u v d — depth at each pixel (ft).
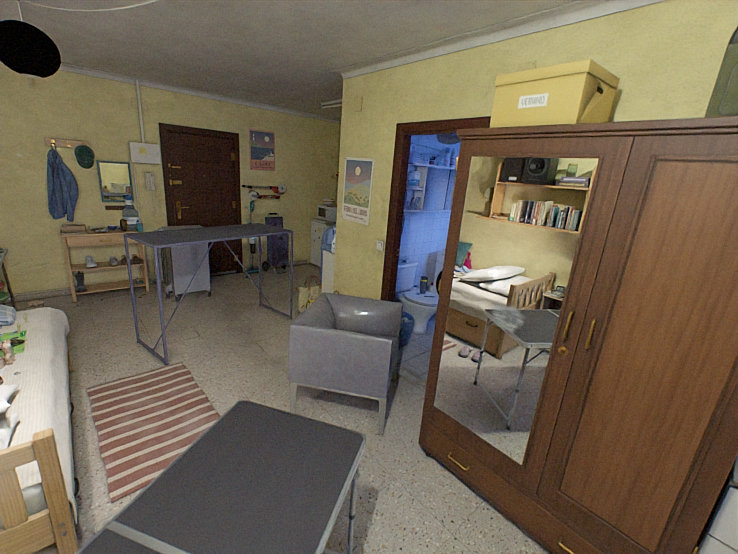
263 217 18.330
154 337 11.018
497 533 5.693
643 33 5.090
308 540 3.149
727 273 3.388
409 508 6.003
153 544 3.014
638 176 3.824
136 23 7.833
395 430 7.815
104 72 12.678
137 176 14.247
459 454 6.268
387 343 6.980
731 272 3.366
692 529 3.862
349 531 4.765
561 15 5.795
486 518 5.933
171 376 9.080
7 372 5.689
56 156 12.306
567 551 4.972
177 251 13.498
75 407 7.750
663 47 4.946
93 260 13.497
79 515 5.462
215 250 17.106
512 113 5.194
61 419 5.251
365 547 5.321
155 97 13.959
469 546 5.456
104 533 3.074
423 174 12.508
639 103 5.227
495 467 5.733
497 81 5.304
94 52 10.375
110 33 8.621
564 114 4.634
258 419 4.597
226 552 3.000
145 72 12.360
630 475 4.245
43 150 12.247
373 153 9.764
